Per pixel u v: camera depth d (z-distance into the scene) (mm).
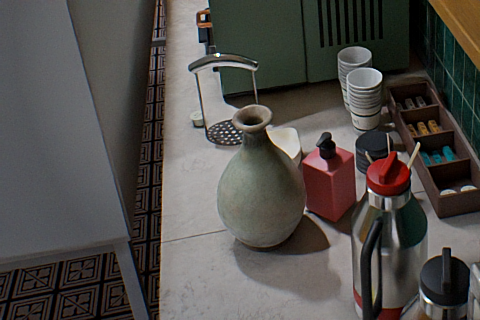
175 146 1601
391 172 1060
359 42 1761
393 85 1793
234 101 1753
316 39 1727
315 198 1374
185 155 1571
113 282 2377
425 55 1830
